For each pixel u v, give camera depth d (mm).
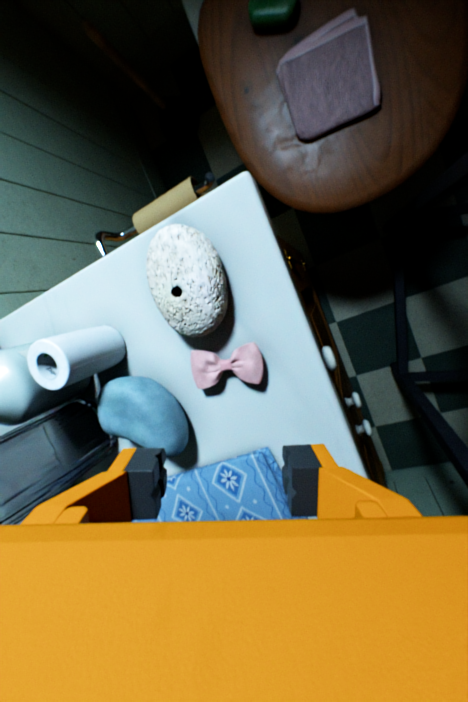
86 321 314
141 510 95
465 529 55
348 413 522
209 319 239
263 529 57
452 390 936
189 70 944
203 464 313
